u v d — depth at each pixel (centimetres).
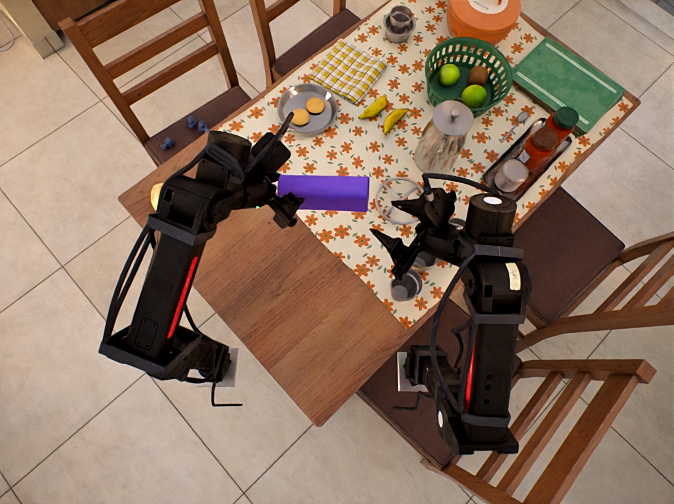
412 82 134.0
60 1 210.8
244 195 67.9
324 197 79.4
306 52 173.8
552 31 239.9
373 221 119.0
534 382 180.4
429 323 141.2
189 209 57.6
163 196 57.7
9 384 173.0
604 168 213.7
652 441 174.8
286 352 107.3
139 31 230.0
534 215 155.0
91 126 211.0
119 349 59.7
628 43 239.2
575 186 210.0
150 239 60.2
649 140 219.8
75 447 166.8
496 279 55.4
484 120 130.6
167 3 130.6
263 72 224.6
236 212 118.5
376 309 111.4
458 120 106.9
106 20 123.0
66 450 166.4
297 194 80.0
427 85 126.9
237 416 172.3
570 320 133.9
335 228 117.9
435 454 129.5
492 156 126.8
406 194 119.9
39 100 214.6
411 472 168.2
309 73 133.7
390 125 125.8
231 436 169.9
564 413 105.8
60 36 227.2
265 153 61.0
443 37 140.0
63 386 173.5
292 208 72.0
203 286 111.7
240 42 230.1
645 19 245.1
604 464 171.5
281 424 171.9
